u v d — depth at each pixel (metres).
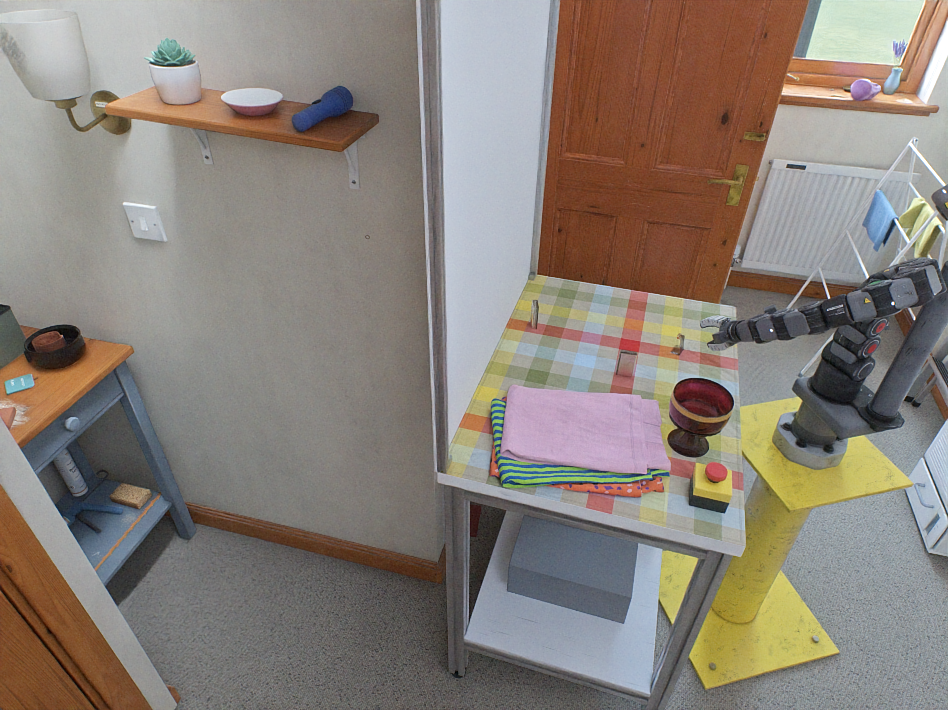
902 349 1.280
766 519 1.666
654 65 2.097
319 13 1.095
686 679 1.819
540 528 1.792
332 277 1.435
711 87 2.097
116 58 1.247
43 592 1.207
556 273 2.682
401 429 1.681
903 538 2.223
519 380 1.512
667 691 1.526
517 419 1.359
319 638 1.900
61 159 1.434
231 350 1.669
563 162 2.379
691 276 2.512
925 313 1.217
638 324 1.711
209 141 1.305
